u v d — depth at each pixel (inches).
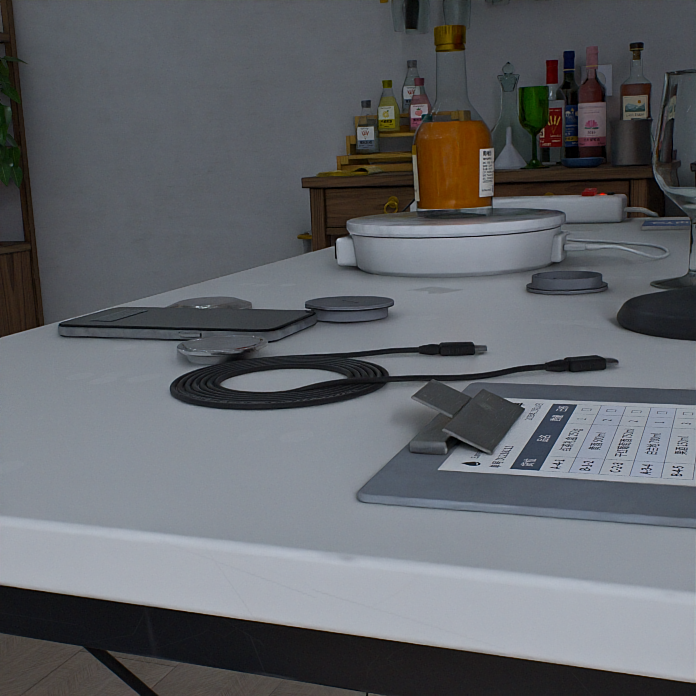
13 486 15.00
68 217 143.17
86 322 27.12
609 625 10.90
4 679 70.62
